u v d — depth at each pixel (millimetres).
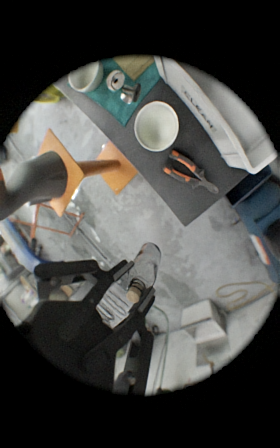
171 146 380
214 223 1283
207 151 353
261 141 277
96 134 1288
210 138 336
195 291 1696
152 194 1373
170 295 1861
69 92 388
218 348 1392
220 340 1459
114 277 132
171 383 1430
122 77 255
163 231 1498
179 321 2059
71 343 73
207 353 1451
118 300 2303
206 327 1673
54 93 1008
